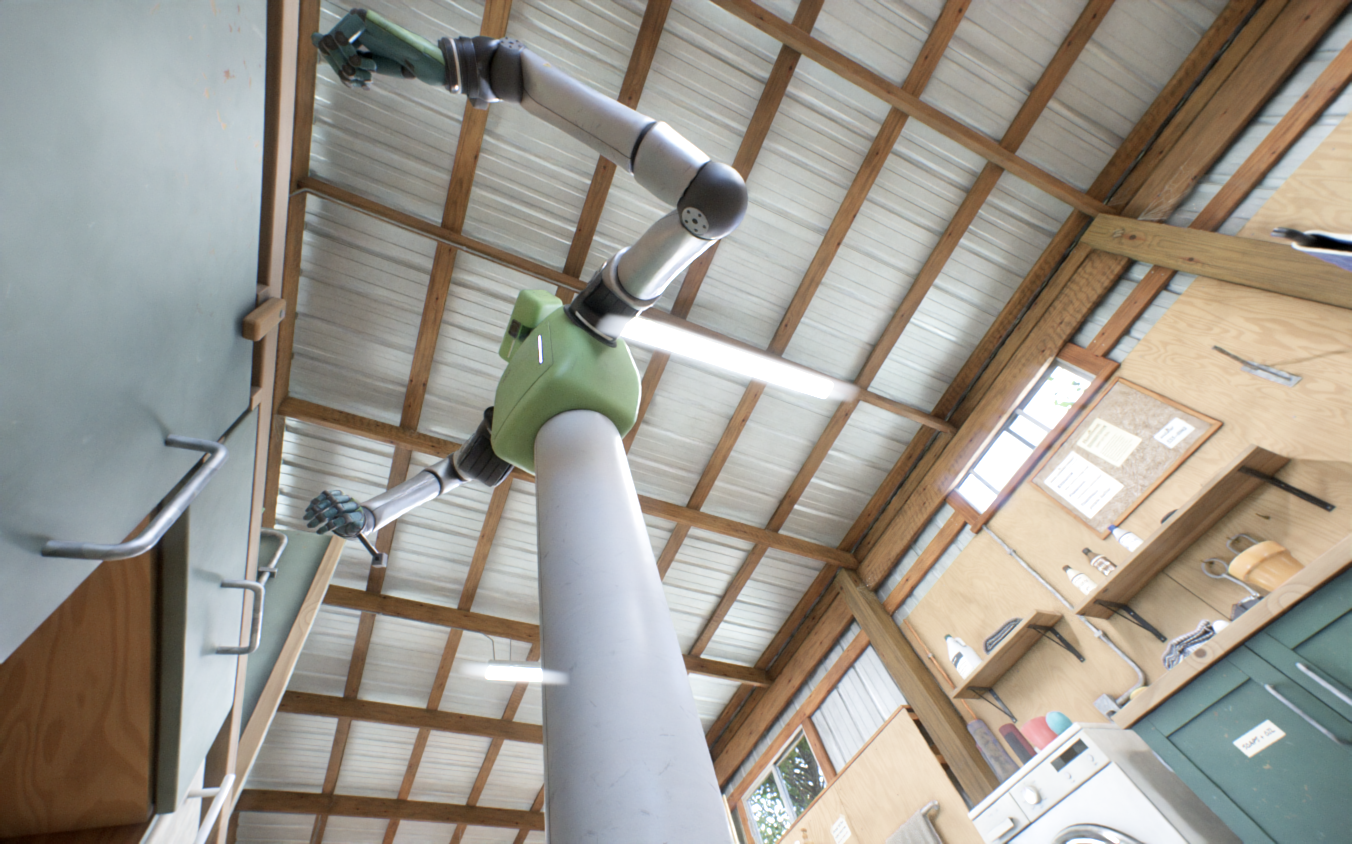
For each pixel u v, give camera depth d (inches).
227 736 33.93
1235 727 60.26
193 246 15.35
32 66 9.51
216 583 24.01
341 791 180.11
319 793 176.38
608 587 22.38
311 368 109.50
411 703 162.72
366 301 104.12
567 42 88.06
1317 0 86.94
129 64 11.57
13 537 11.69
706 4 86.93
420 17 84.30
